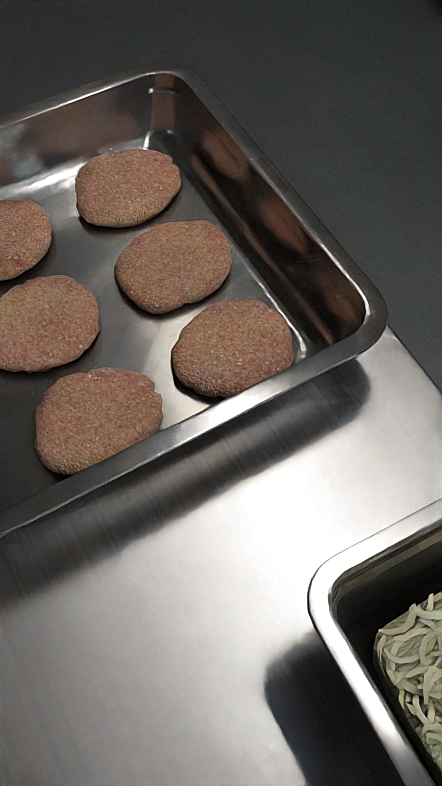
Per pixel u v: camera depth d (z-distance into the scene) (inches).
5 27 83.59
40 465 20.58
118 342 22.53
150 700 17.83
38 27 83.62
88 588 19.11
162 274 23.03
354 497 20.34
